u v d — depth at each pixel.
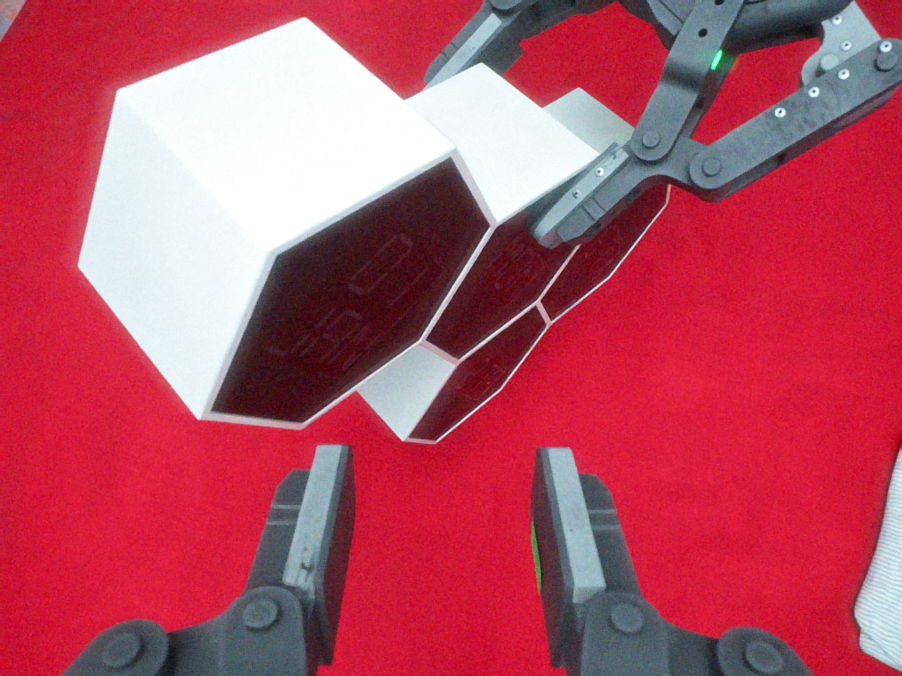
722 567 0.379
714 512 0.389
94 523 0.416
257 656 0.093
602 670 0.092
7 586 0.408
